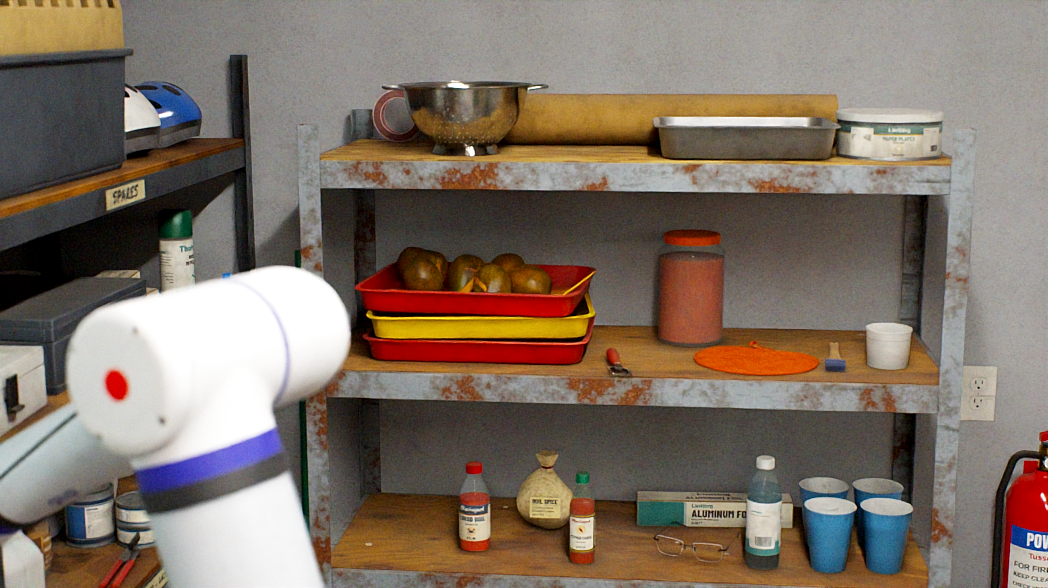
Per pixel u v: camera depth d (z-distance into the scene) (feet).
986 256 9.257
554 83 9.345
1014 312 9.307
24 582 6.556
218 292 4.218
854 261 9.356
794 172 7.819
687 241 8.787
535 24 9.284
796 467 9.667
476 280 8.521
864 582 8.362
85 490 5.098
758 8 9.112
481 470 8.814
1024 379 9.384
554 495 9.069
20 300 7.584
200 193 9.751
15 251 9.786
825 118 8.503
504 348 8.434
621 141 8.866
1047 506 8.981
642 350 8.818
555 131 8.842
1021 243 9.216
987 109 9.078
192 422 3.977
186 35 9.550
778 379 8.107
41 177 6.649
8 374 6.554
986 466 9.523
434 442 9.914
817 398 8.049
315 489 8.472
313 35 9.457
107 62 7.304
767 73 9.184
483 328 8.435
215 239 9.803
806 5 9.076
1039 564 9.051
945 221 9.242
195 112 8.911
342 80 9.494
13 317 7.154
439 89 8.045
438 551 8.862
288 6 9.438
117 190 7.314
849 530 8.453
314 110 9.554
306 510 9.500
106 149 7.390
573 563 8.662
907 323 9.364
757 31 9.140
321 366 4.461
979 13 8.971
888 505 8.641
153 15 9.548
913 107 9.126
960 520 9.614
